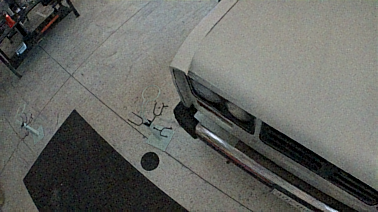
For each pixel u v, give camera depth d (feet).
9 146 7.946
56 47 10.629
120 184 6.107
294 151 2.808
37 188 6.551
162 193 5.769
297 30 2.896
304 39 2.795
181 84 3.757
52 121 7.935
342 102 2.234
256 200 5.191
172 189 5.784
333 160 2.191
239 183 5.506
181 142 6.403
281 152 3.114
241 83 2.770
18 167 7.232
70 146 7.123
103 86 8.144
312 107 2.355
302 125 2.356
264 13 3.205
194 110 4.567
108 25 10.219
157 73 7.848
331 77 2.398
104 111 7.542
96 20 10.830
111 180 6.219
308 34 2.817
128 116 7.217
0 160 7.693
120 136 6.913
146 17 9.765
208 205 5.389
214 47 3.129
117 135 6.954
